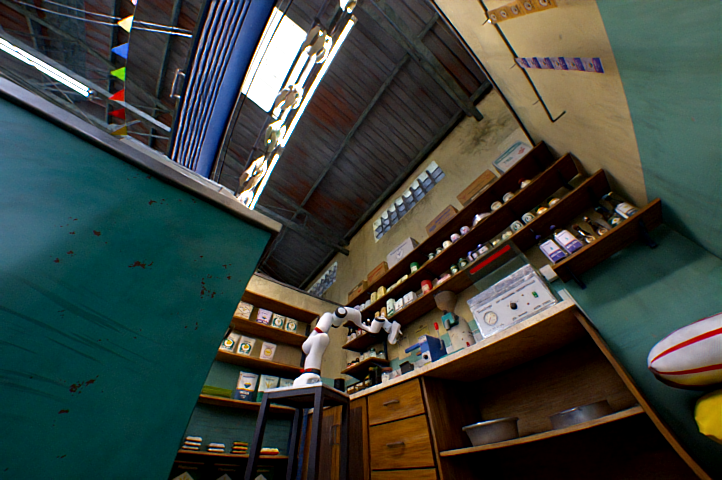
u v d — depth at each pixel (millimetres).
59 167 238
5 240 169
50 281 177
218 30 1028
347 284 3787
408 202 3616
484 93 3049
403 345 2119
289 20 2867
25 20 2822
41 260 180
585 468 798
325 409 1728
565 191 1521
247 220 407
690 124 518
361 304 2906
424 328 2014
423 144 3553
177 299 253
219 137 1790
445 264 2036
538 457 954
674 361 542
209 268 305
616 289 1047
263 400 1161
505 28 906
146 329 213
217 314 274
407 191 3723
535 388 1130
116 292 213
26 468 117
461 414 1184
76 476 124
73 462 127
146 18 2947
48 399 136
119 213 263
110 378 169
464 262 1730
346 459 1089
